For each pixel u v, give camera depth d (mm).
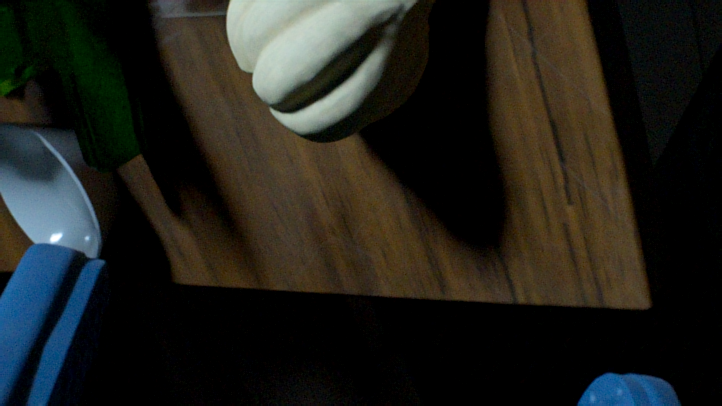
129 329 2326
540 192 238
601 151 218
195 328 2085
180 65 303
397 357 1650
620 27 219
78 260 94
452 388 986
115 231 400
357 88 198
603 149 218
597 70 207
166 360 2289
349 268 308
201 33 287
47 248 93
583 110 215
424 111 247
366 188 279
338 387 1838
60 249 94
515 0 210
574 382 899
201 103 307
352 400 1833
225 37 280
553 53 211
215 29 281
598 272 240
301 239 315
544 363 957
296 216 310
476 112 236
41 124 355
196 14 283
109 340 2455
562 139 224
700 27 360
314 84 196
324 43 191
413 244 281
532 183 238
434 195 263
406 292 296
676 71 321
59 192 404
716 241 678
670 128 310
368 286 307
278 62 194
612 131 214
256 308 1862
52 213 402
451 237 268
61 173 394
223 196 330
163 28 297
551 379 922
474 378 987
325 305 873
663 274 245
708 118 688
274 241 326
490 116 234
